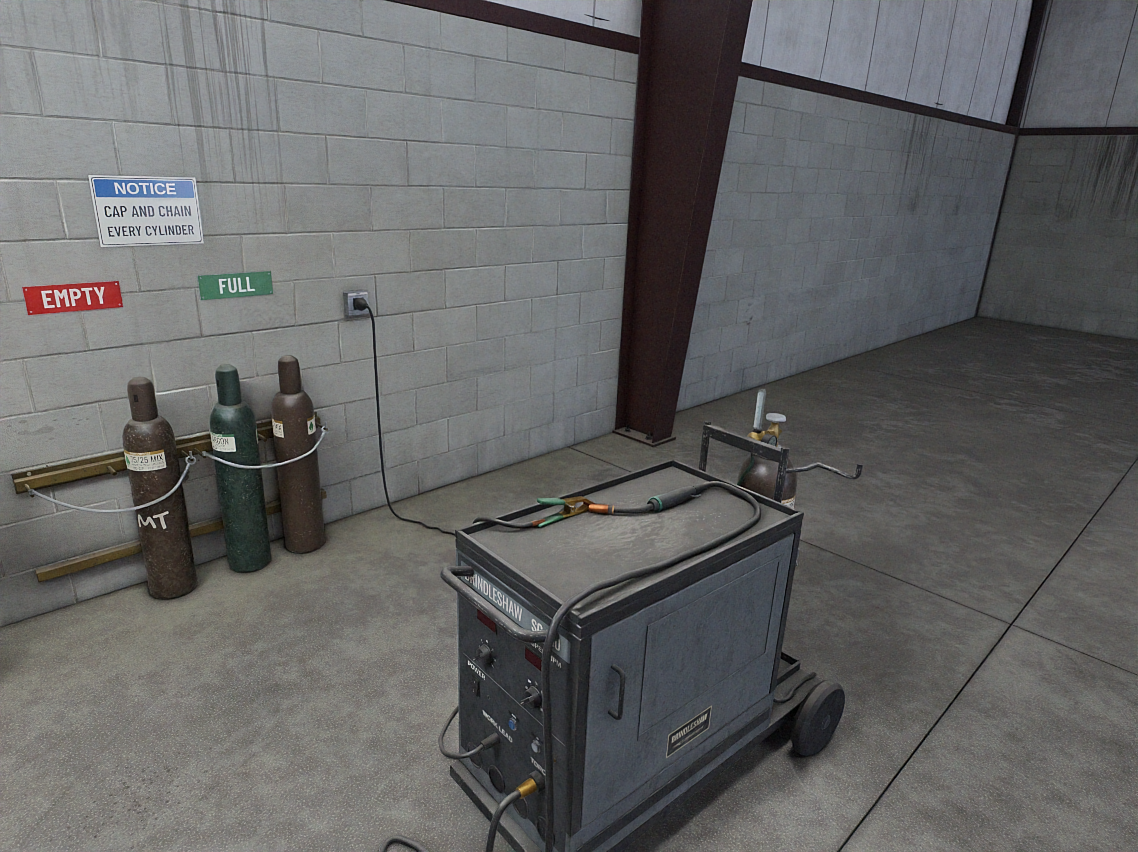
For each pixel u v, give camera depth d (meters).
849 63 6.318
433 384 3.863
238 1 2.742
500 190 3.834
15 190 2.427
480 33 3.503
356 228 3.319
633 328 4.878
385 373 3.633
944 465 4.702
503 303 4.055
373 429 3.671
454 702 2.446
